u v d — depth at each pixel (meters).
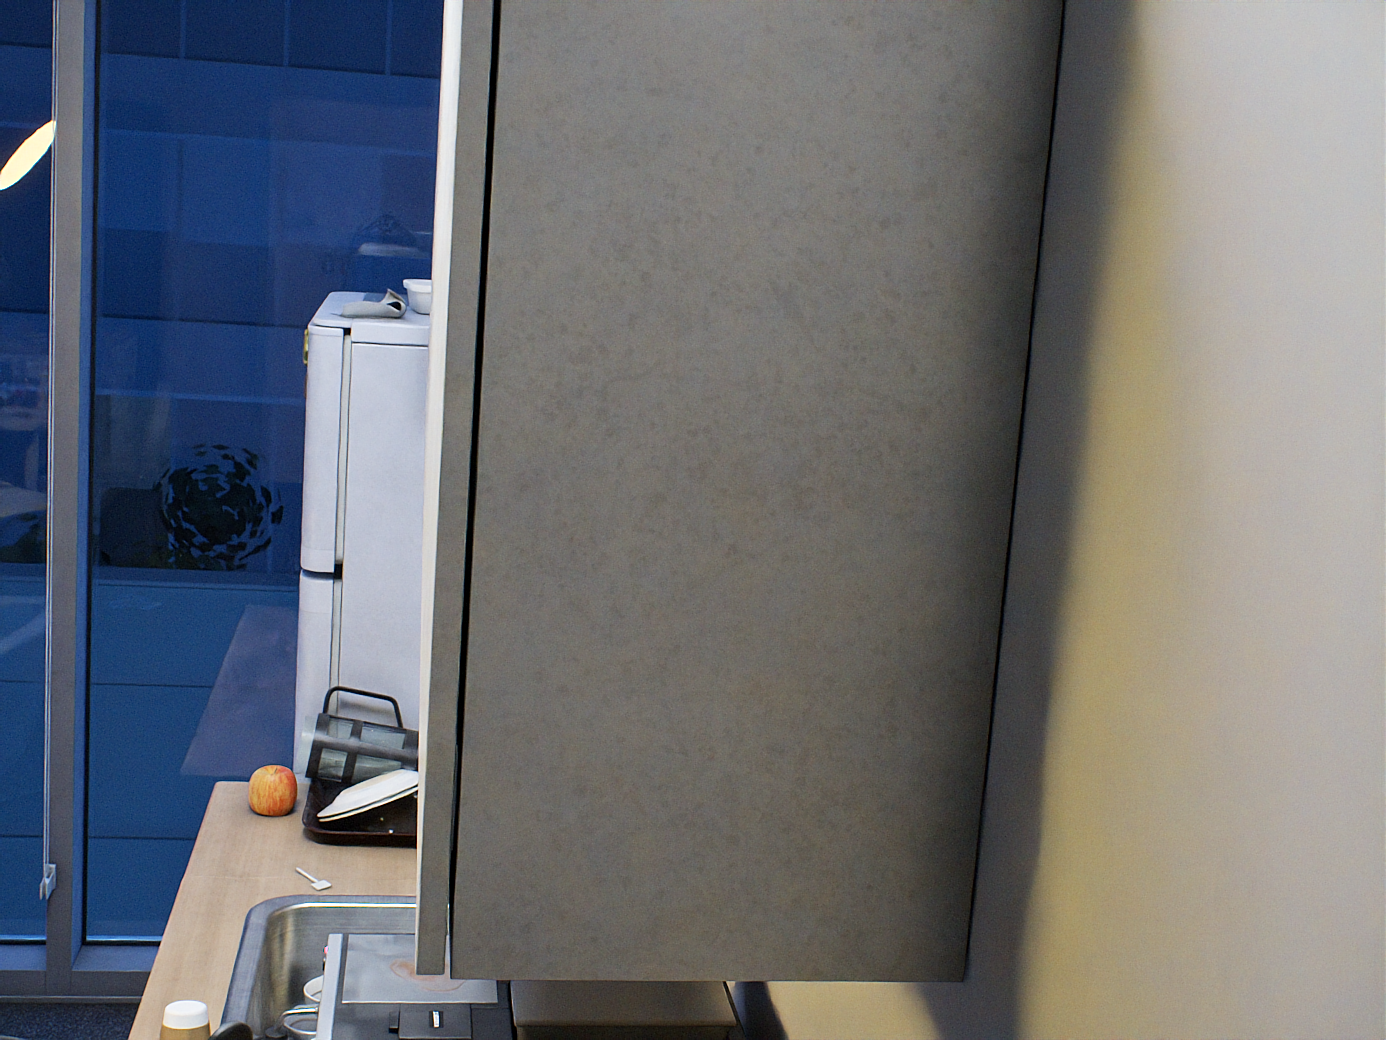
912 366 0.983
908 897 1.038
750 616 0.996
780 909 1.029
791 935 1.032
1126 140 0.870
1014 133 0.968
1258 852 0.704
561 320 0.953
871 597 1.003
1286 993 0.677
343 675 3.032
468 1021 1.516
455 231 0.939
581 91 0.934
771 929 1.030
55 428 3.944
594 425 0.965
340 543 3.004
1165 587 0.802
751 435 0.978
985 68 0.960
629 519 0.977
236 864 2.676
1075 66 0.944
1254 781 0.710
